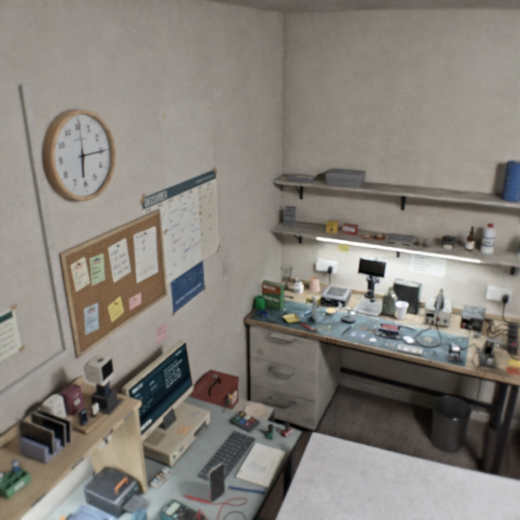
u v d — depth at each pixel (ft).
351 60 9.893
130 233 6.682
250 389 11.468
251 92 9.340
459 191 9.756
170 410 7.183
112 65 5.965
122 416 5.596
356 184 10.110
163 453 6.688
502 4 7.708
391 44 9.486
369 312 10.546
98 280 6.248
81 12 5.401
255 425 7.410
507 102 8.977
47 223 5.361
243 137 9.308
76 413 5.648
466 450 10.404
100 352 6.532
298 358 10.266
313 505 5.525
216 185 8.645
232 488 6.363
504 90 8.933
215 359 9.605
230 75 8.541
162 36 6.734
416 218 10.386
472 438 10.728
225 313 9.703
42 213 5.285
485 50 8.846
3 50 4.616
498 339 9.587
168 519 5.853
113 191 6.302
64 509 6.070
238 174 9.340
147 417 6.732
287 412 10.872
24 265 5.232
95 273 6.180
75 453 5.074
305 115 10.656
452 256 9.582
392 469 5.988
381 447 10.549
